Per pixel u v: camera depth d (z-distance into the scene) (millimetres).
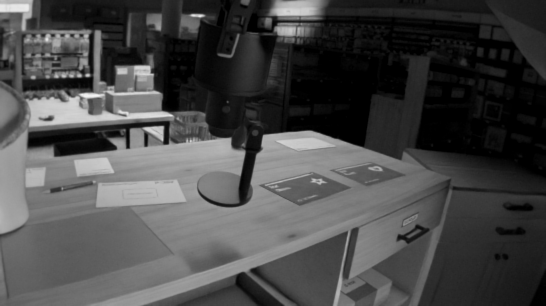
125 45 9761
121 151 1082
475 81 3860
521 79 4941
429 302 1589
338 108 5119
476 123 5643
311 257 926
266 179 978
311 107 4810
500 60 4920
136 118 2246
